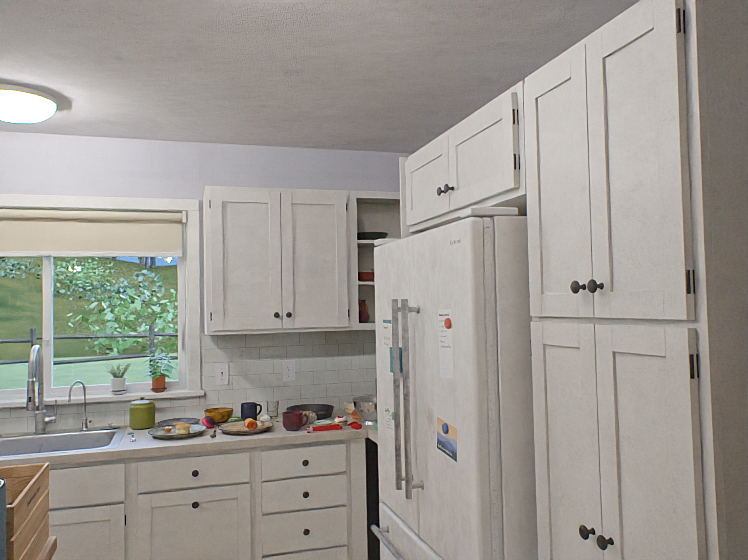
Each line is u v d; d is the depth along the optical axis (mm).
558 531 1577
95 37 2149
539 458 1642
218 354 3498
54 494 2688
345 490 3045
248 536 2906
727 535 1130
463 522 1755
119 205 3378
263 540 2925
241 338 3538
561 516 1563
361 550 3075
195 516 2852
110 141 3396
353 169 3778
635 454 1305
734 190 1170
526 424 1722
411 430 2151
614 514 1359
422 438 2052
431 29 2133
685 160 1174
